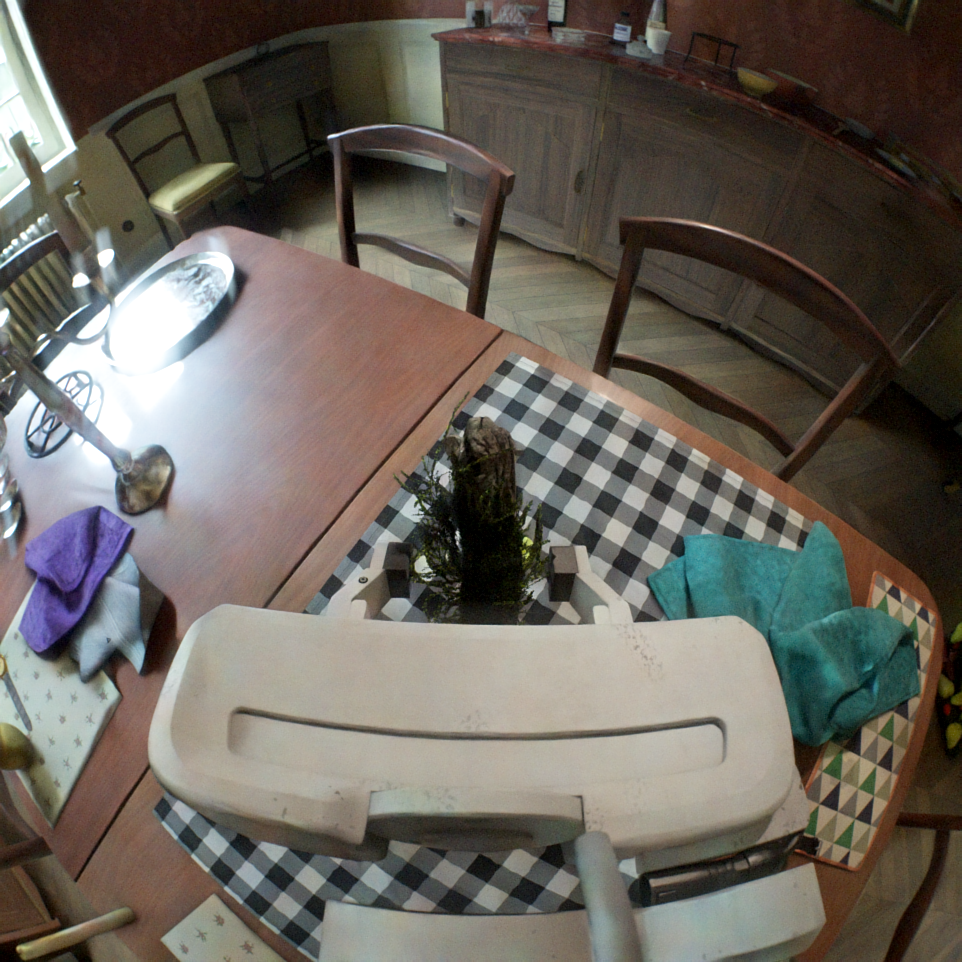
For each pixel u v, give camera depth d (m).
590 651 0.130
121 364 0.628
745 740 0.101
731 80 0.969
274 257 0.771
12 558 0.470
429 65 1.776
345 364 0.628
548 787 0.096
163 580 0.473
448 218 2.077
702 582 0.455
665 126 1.112
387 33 1.673
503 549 0.172
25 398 0.634
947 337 1.278
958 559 1.191
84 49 0.890
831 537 0.464
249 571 0.483
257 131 1.776
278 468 0.548
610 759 0.104
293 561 0.491
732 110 0.937
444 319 0.668
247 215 2.228
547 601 0.471
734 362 1.625
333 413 0.587
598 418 0.580
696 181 1.213
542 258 1.904
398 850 0.344
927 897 0.252
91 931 0.179
